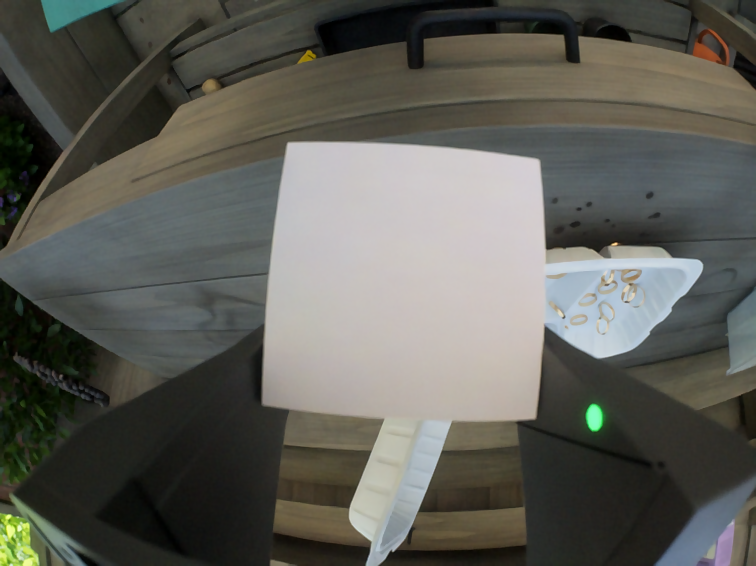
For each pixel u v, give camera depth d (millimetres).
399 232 78
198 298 337
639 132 143
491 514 459
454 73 192
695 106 141
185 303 350
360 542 476
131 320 413
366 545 472
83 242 252
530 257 76
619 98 155
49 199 348
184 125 247
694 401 437
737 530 313
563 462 59
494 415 73
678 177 162
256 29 609
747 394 425
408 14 583
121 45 719
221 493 55
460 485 578
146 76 586
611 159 163
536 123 154
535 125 154
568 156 167
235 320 379
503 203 78
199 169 199
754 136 119
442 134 165
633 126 142
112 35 669
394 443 184
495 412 73
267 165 187
